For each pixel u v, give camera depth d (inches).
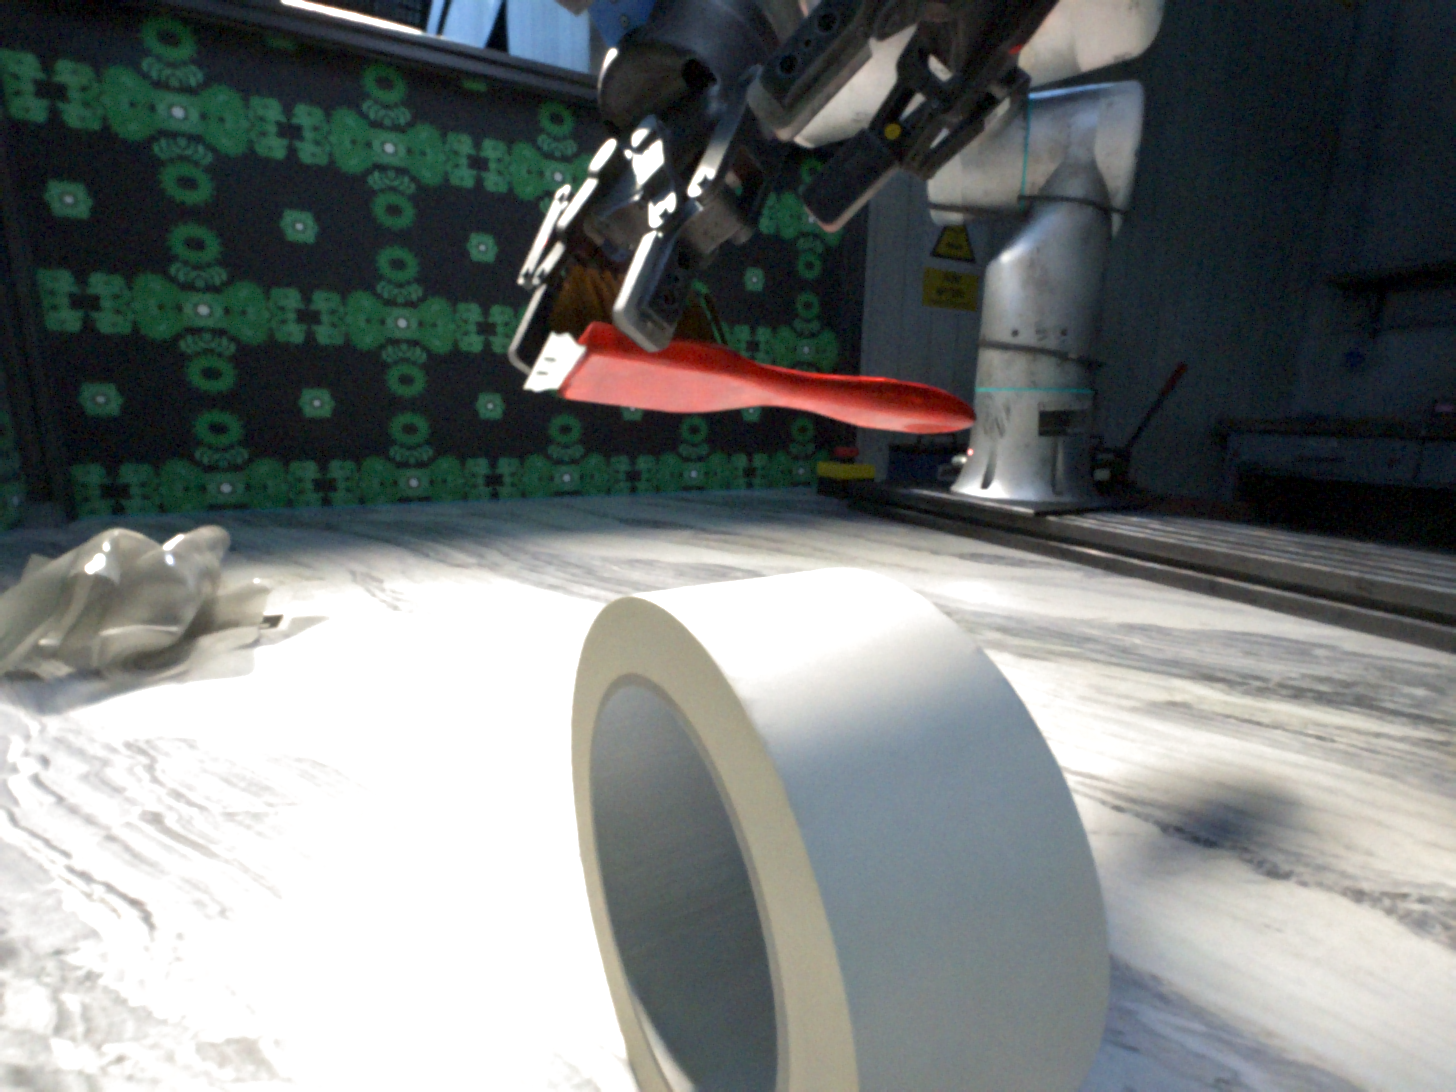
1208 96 97.31
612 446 40.97
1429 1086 5.92
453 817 9.43
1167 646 16.98
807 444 47.29
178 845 8.73
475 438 37.37
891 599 4.92
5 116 26.88
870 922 3.24
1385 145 110.21
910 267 76.85
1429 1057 6.19
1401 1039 6.37
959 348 82.72
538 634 16.88
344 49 31.34
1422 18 105.40
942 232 78.08
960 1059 3.36
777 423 45.89
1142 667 15.54
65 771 10.37
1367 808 10.12
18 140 27.43
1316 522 122.05
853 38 8.44
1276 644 17.31
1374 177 111.67
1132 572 23.93
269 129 30.95
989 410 29.75
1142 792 10.42
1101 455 85.91
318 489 34.42
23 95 27.27
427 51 32.21
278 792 9.94
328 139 32.00
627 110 11.77
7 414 27.61
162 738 11.42
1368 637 18.01
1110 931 7.62
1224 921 7.80
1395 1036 6.40
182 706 12.59
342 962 6.98
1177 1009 6.64
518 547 26.78
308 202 32.09
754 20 11.22
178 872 8.24
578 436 39.93
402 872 8.32
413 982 6.76
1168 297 101.32
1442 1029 6.48
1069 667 15.45
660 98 11.34
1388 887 8.43
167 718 12.12
